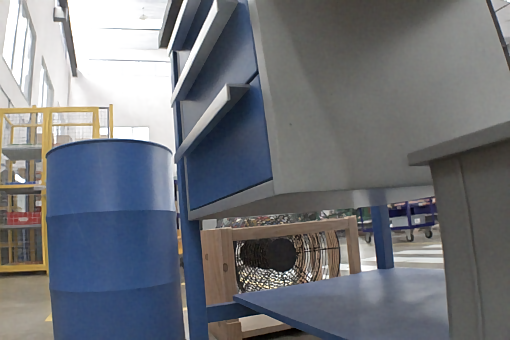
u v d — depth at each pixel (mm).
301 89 383
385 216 942
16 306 1567
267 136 384
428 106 445
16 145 3624
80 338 786
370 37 437
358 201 615
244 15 424
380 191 432
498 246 224
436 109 449
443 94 462
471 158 246
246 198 446
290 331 953
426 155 281
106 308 793
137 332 803
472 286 244
